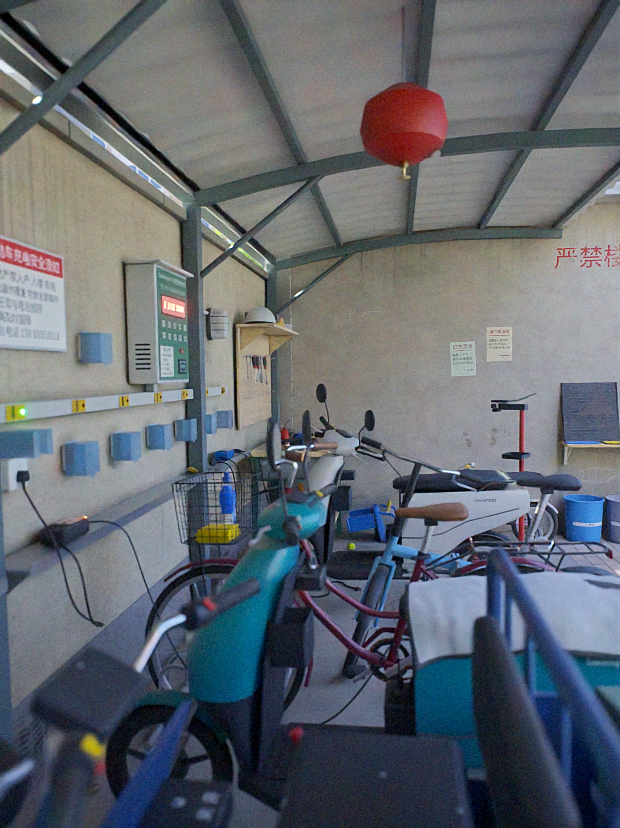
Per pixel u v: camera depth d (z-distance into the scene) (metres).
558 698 0.701
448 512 2.215
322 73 2.412
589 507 4.992
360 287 5.452
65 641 2.154
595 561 4.581
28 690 1.938
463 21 2.149
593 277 5.191
